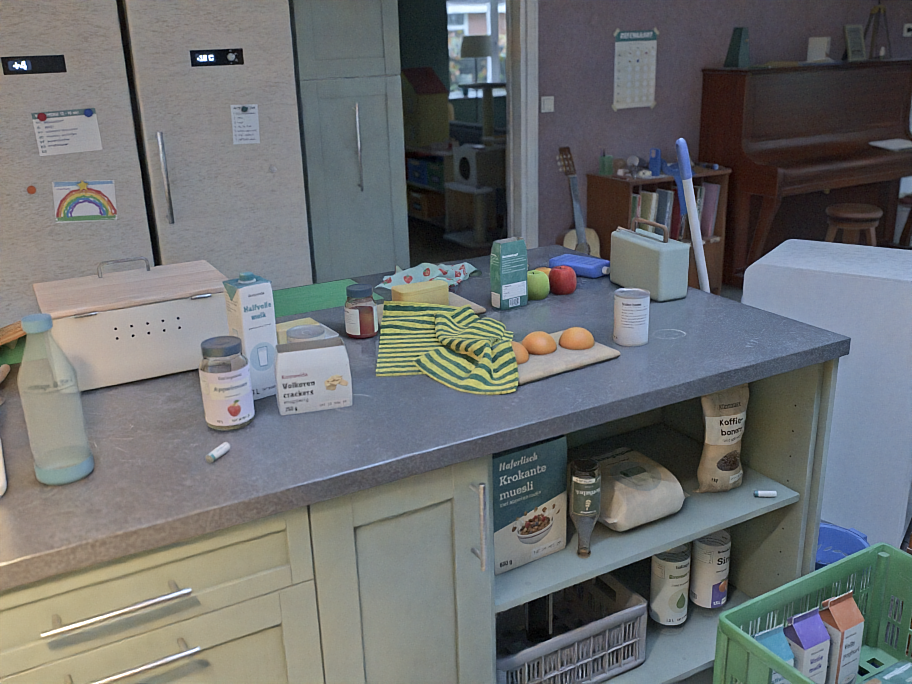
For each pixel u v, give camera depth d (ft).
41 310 5.518
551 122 15.957
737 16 17.355
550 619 6.806
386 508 4.789
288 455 4.724
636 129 16.917
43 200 10.343
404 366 5.908
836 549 7.766
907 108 18.586
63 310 5.459
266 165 11.493
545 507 5.896
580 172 16.561
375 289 7.791
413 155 27.016
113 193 10.688
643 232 7.532
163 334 5.797
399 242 12.863
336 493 4.530
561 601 7.360
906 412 8.258
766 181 16.227
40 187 10.291
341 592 4.796
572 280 7.403
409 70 25.092
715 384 5.675
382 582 4.944
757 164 16.342
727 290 17.978
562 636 6.134
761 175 16.304
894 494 8.535
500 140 21.548
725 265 17.516
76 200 10.511
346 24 11.652
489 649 5.444
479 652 5.410
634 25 16.251
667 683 6.496
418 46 32.607
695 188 16.566
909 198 19.632
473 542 5.149
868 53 19.399
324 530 4.637
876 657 6.149
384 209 12.635
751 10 17.484
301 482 4.431
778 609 5.614
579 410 5.177
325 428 5.038
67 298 5.711
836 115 17.636
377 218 12.621
